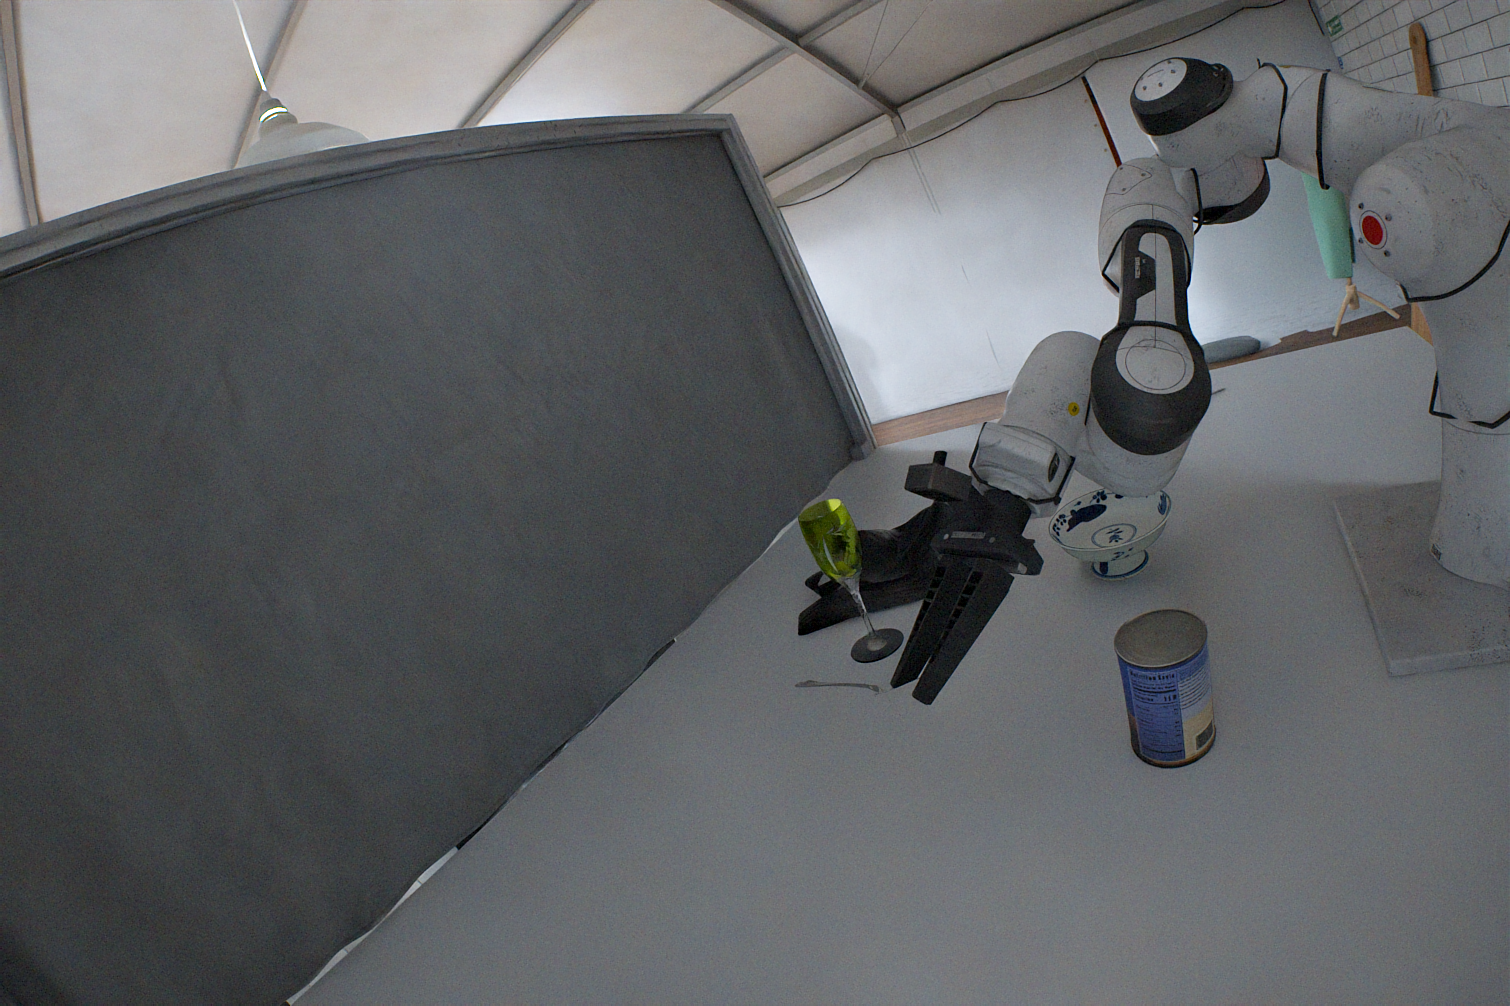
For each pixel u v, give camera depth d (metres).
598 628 1.018
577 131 1.079
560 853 0.692
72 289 0.512
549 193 1.078
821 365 1.640
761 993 0.428
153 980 0.447
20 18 1.314
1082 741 0.527
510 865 0.700
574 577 1.000
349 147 0.754
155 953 0.460
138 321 0.578
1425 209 0.292
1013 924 0.396
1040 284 4.130
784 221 4.974
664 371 1.218
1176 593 0.638
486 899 0.652
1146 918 0.346
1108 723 0.530
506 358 0.976
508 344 0.984
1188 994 0.282
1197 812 0.398
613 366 1.135
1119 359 0.460
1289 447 0.760
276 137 0.940
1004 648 0.709
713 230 1.398
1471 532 0.376
